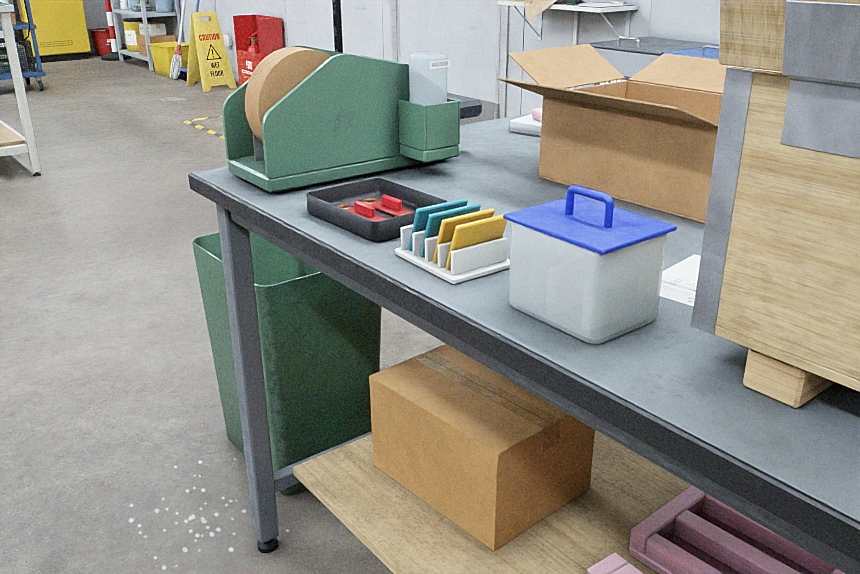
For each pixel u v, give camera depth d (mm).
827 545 592
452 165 1371
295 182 1221
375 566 1587
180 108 5988
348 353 1742
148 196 3914
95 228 3480
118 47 8294
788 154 597
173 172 4320
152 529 1691
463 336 828
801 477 571
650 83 1336
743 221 640
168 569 1583
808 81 568
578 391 709
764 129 607
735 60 596
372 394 1524
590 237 739
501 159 1406
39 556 1619
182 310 2698
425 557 1353
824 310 606
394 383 1490
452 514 1430
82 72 7696
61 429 2041
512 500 1352
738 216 642
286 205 1169
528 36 4196
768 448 604
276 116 1168
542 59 1309
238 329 1419
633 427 667
